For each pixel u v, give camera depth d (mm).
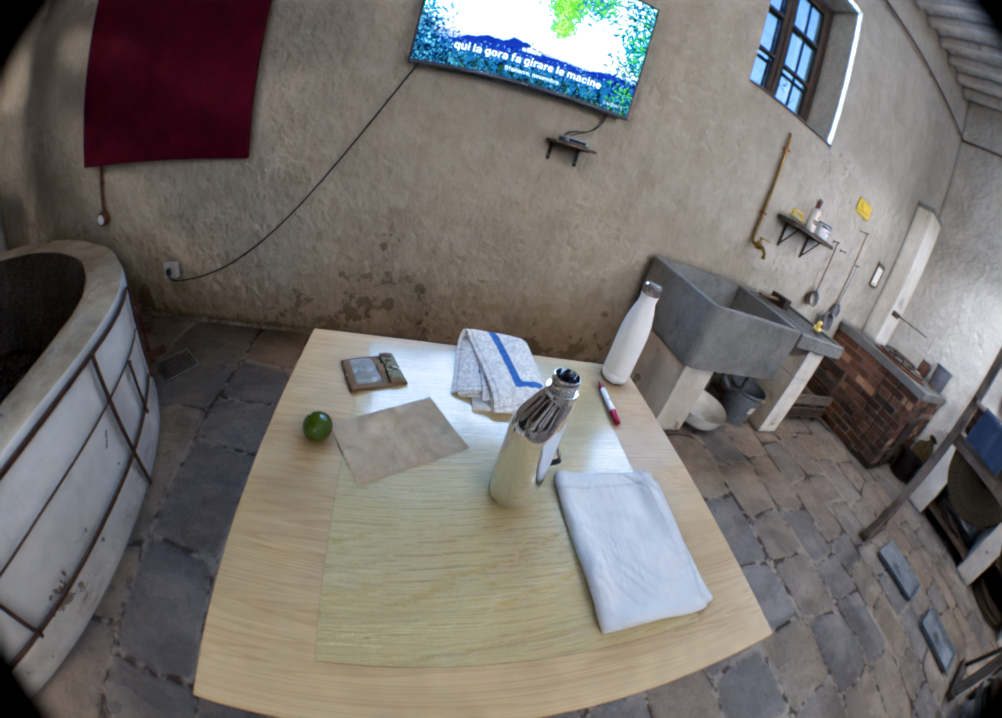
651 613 404
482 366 758
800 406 2462
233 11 879
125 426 813
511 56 1283
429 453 574
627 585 446
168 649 549
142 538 759
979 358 1729
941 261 2158
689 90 1494
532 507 539
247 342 1718
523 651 354
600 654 365
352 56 1214
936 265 2228
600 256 1986
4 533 231
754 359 1735
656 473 664
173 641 576
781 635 1022
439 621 364
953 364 2046
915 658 781
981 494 855
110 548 624
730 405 2251
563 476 586
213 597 287
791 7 1339
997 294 1490
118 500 712
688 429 2102
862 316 2678
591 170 1705
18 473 313
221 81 1060
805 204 1938
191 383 1363
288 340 1835
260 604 308
